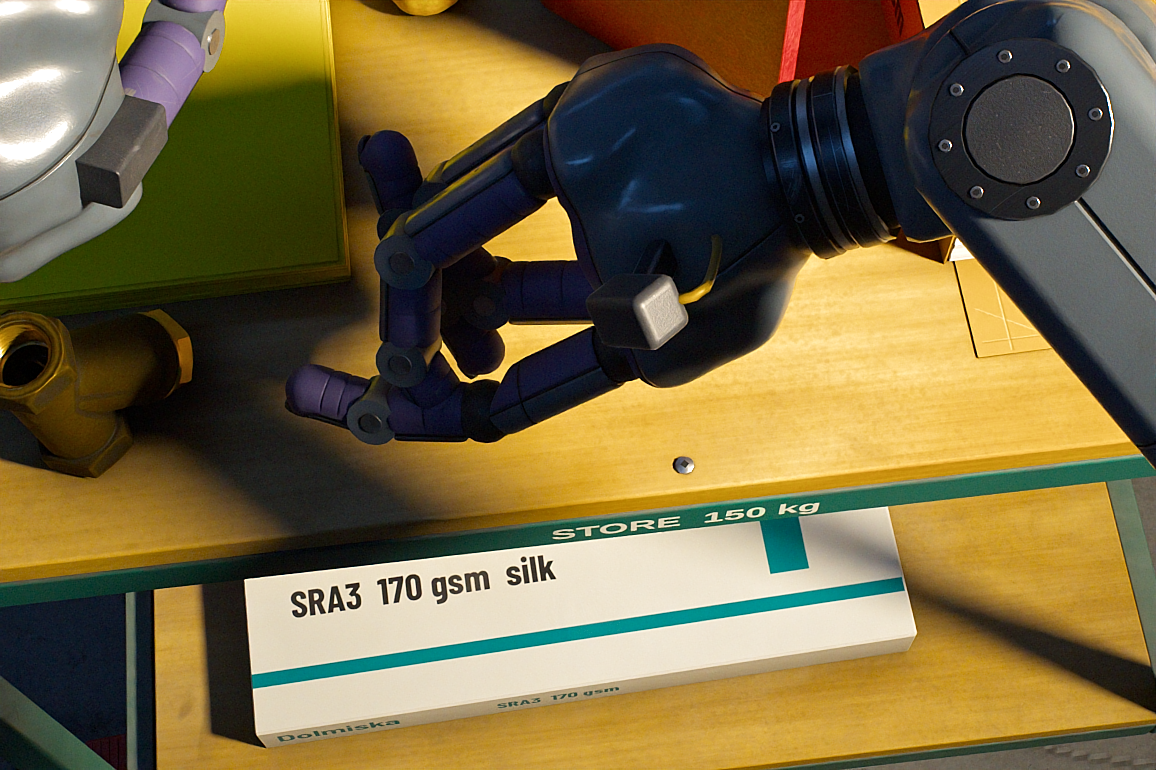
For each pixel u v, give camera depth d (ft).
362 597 4.041
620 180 1.880
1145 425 1.576
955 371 2.415
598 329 1.794
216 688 4.100
